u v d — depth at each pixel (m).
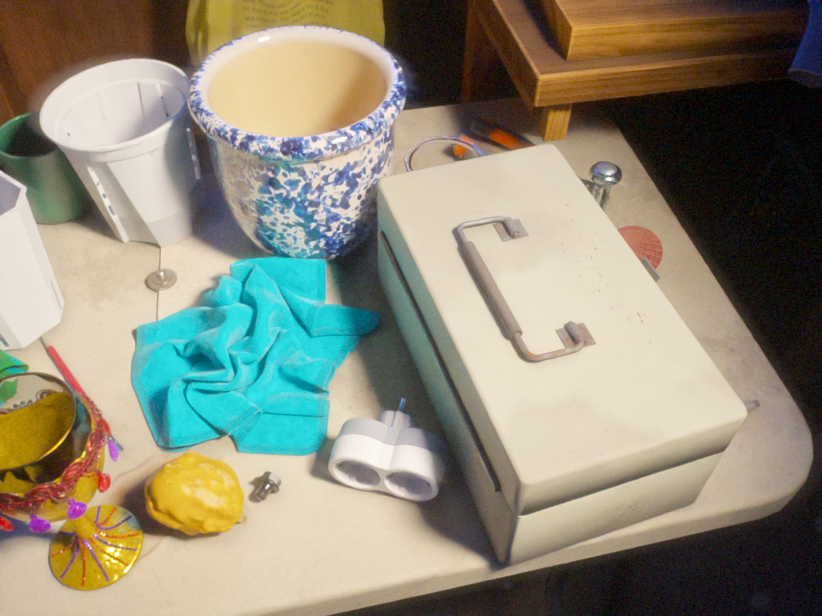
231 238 0.867
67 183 0.848
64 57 1.338
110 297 0.812
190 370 0.745
